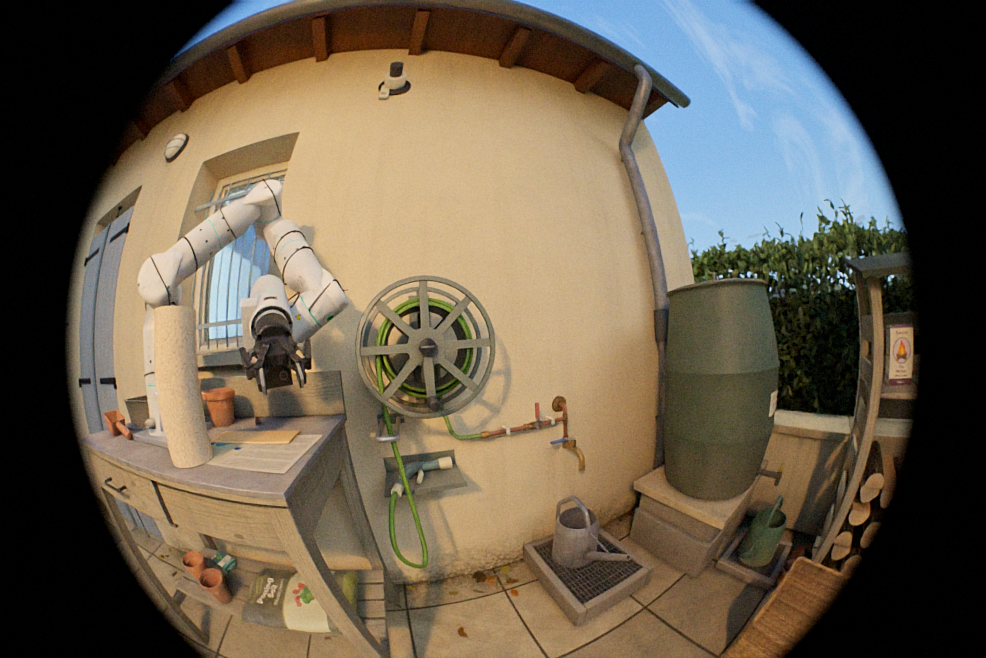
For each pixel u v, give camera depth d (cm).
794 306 78.5
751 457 56.3
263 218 49.8
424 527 83.2
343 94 71.9
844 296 45.6
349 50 67.7
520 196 98.9
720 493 62.0
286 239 51.4
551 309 101.7
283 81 57.8
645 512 91.0
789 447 59.7
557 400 101.0
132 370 35.1
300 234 55.7
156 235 40.2
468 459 89.8
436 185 87.6
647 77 77.8
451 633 53.1
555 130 107.4
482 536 90.5
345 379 77.1
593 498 108.8
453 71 89.5
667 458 88.6
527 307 98.3
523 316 97.7
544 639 48.5
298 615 29.6
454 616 62.0
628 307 116.2
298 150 68.0
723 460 61.7
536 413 89.0
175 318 21.1
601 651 37.6
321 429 53.3
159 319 18.2
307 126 68.0
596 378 108.6
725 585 41.9
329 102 70.1
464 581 82.7
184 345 23.1
